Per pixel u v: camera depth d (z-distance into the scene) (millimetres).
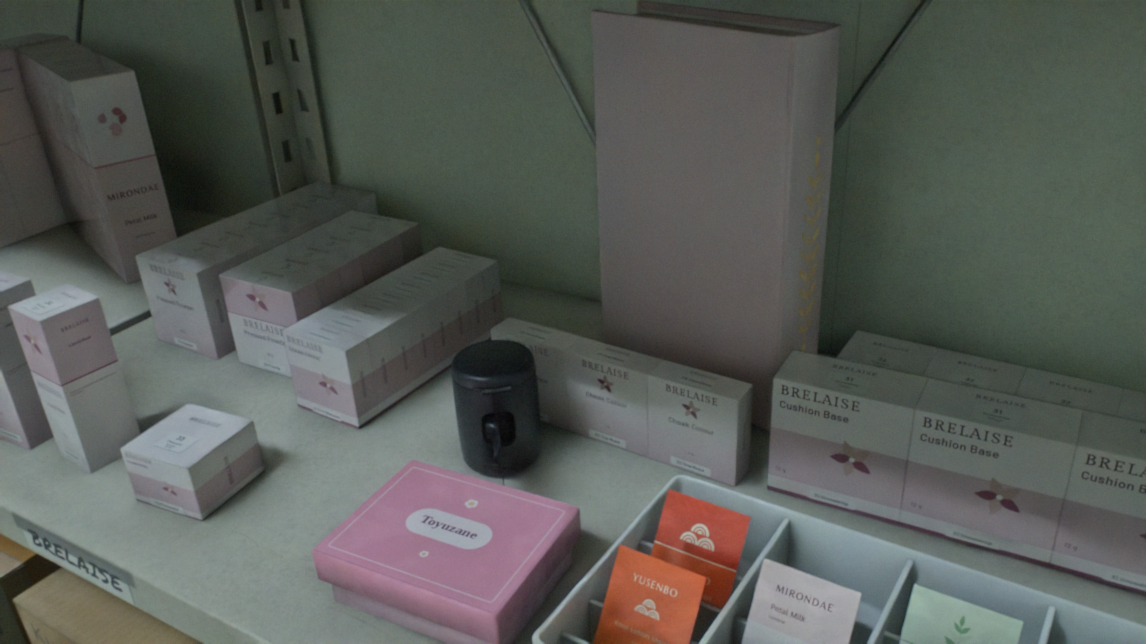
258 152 1061
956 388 561
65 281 969
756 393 669
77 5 1119
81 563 609
